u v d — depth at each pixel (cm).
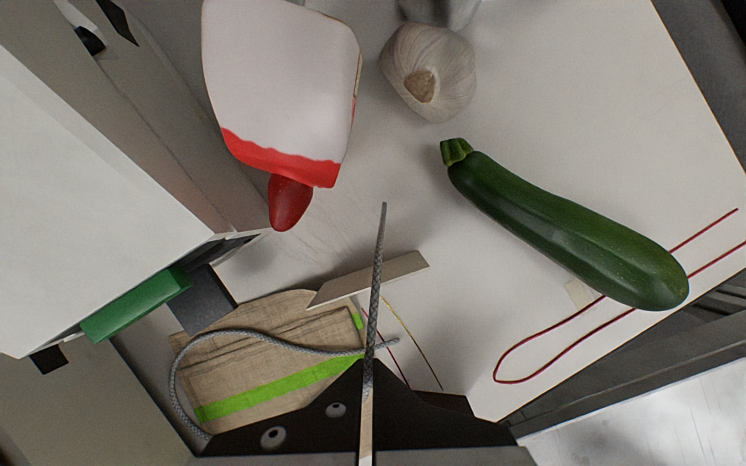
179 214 11.7
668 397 23.2
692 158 20.9
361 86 20.3
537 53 20.3
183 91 18.4
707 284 21.5
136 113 12.3
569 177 20.9
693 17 104.1
